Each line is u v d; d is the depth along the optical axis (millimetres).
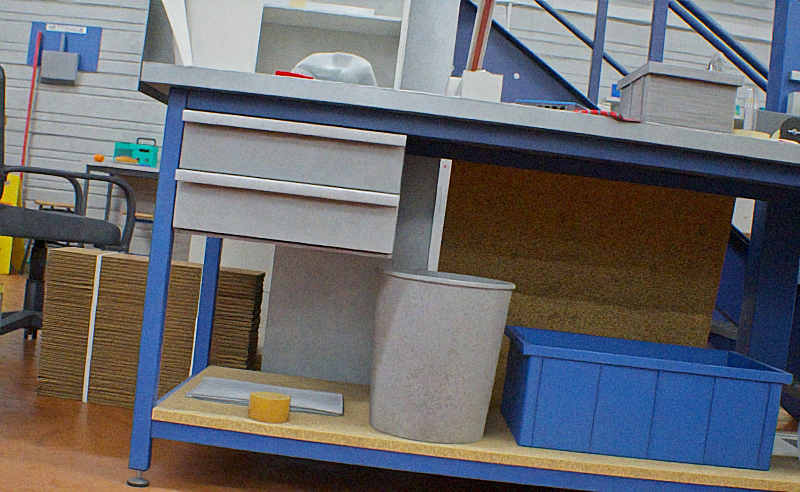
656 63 1974
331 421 2180
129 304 2802
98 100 6637
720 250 2796
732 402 2143
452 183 2776
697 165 2045
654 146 2045
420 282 2058
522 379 2209
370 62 2534
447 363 2065
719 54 2473
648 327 2862
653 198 2765
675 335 2865
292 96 1994
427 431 2078
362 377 2790
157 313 2061
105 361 2811
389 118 2048
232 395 2284
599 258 2815
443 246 2822
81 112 6641
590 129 1990
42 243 3476
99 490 2009
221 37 2011
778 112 2741
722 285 3108
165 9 2122
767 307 2758
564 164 2655
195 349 2676
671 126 1989
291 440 2073
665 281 2825
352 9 2340
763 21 6589
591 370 2143
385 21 2340
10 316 3407
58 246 6174
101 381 2815
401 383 2088
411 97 1992
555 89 3091
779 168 2043
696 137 1989
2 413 2535
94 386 2815
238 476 2267
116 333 2807
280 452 2074
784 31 2740
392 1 2528
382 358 2126
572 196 2773
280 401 2086
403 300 2079
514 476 2071
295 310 2785
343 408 2318
